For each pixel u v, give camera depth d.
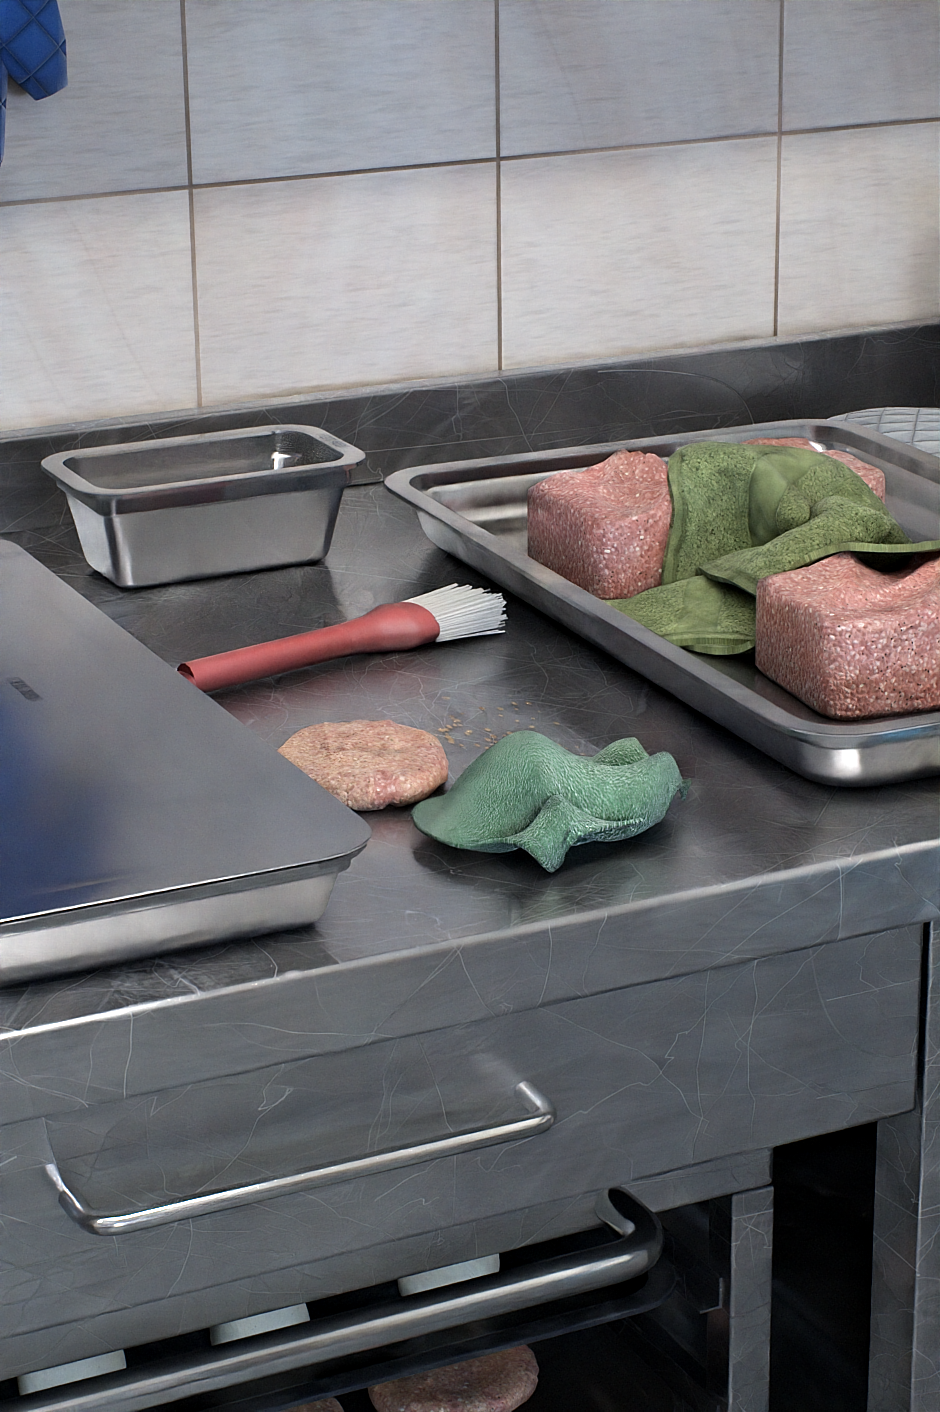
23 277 1.845
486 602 1.625
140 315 1.886
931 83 2.092
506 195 1.973
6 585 1.595
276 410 1.891
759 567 1.591
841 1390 1.855
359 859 1.333
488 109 1.949
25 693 1.428
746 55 2.021
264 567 1.750
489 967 1.258
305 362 1.945
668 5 1.985
